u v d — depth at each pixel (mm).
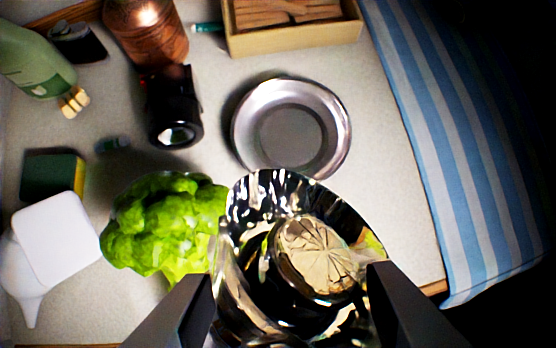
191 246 282
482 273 361
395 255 382
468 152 411
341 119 417
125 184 418
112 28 356
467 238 379
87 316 371
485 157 408
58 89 436
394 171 411
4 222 408
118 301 376
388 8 480
